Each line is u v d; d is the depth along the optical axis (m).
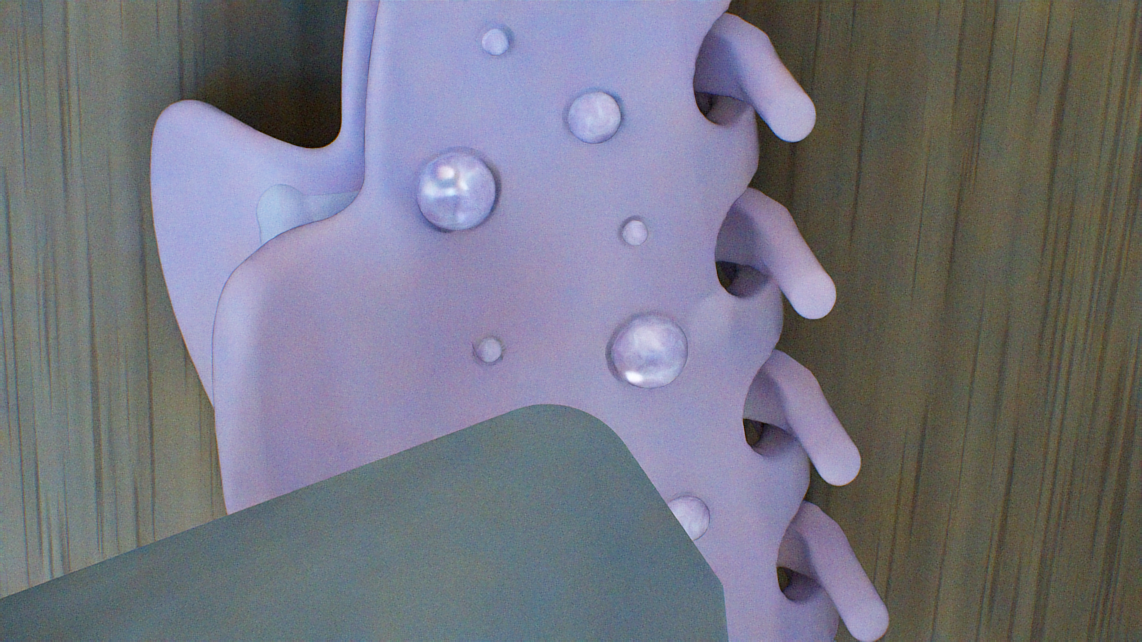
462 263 0.201
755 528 0.218
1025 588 0.252
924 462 0.244
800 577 0.229
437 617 0.112
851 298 0.236
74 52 0.221
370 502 0.131
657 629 0.132
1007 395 0.242
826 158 0.230
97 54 0.221
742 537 0.218
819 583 0.223
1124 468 0.246
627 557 0.133
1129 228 0.235
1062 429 0.244
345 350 0.198
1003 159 0.231
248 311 0.184
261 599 0.122
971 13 0.224
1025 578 0.251
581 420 0.141
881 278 0.235
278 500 0.147
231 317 0.184
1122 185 0.233
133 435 0.238
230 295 0.185
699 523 0.213
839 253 0.234
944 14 0.224
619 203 0.202
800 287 0.200
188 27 0.220
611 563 0.130
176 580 0.134
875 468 0.244
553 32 0.195
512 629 0.113
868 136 0.229
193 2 0.219
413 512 0.124
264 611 0.120
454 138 0.196
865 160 0.230
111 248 0.229
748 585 0.220
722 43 0.203
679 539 0.143
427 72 0.194
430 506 0.124
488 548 0.119
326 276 0.195
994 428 0.243
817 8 0.223
